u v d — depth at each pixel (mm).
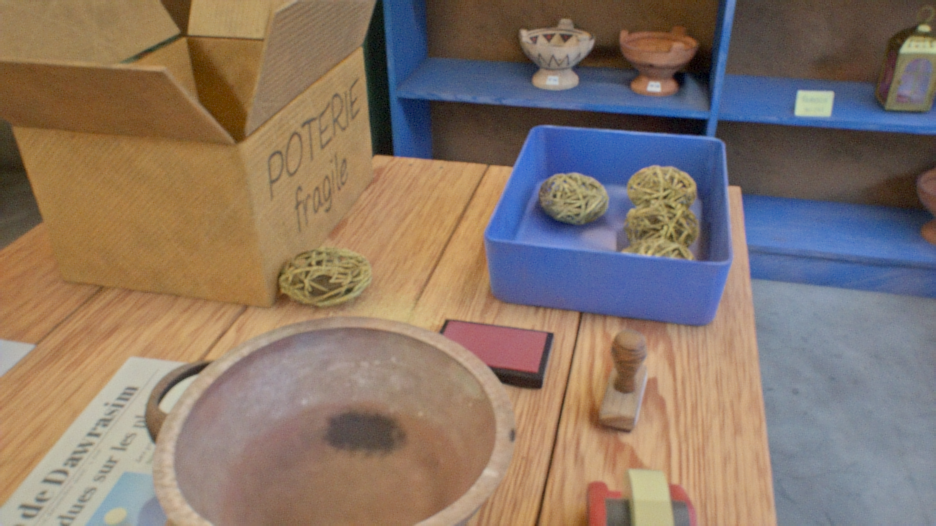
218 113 951
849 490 1608
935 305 2161
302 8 629
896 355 1978
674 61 2084
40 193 714
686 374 630
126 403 611
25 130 681
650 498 431
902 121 1980
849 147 2339
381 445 553
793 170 2414
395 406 554
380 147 2522
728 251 661
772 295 2215
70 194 706
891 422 1774
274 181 697
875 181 2371
